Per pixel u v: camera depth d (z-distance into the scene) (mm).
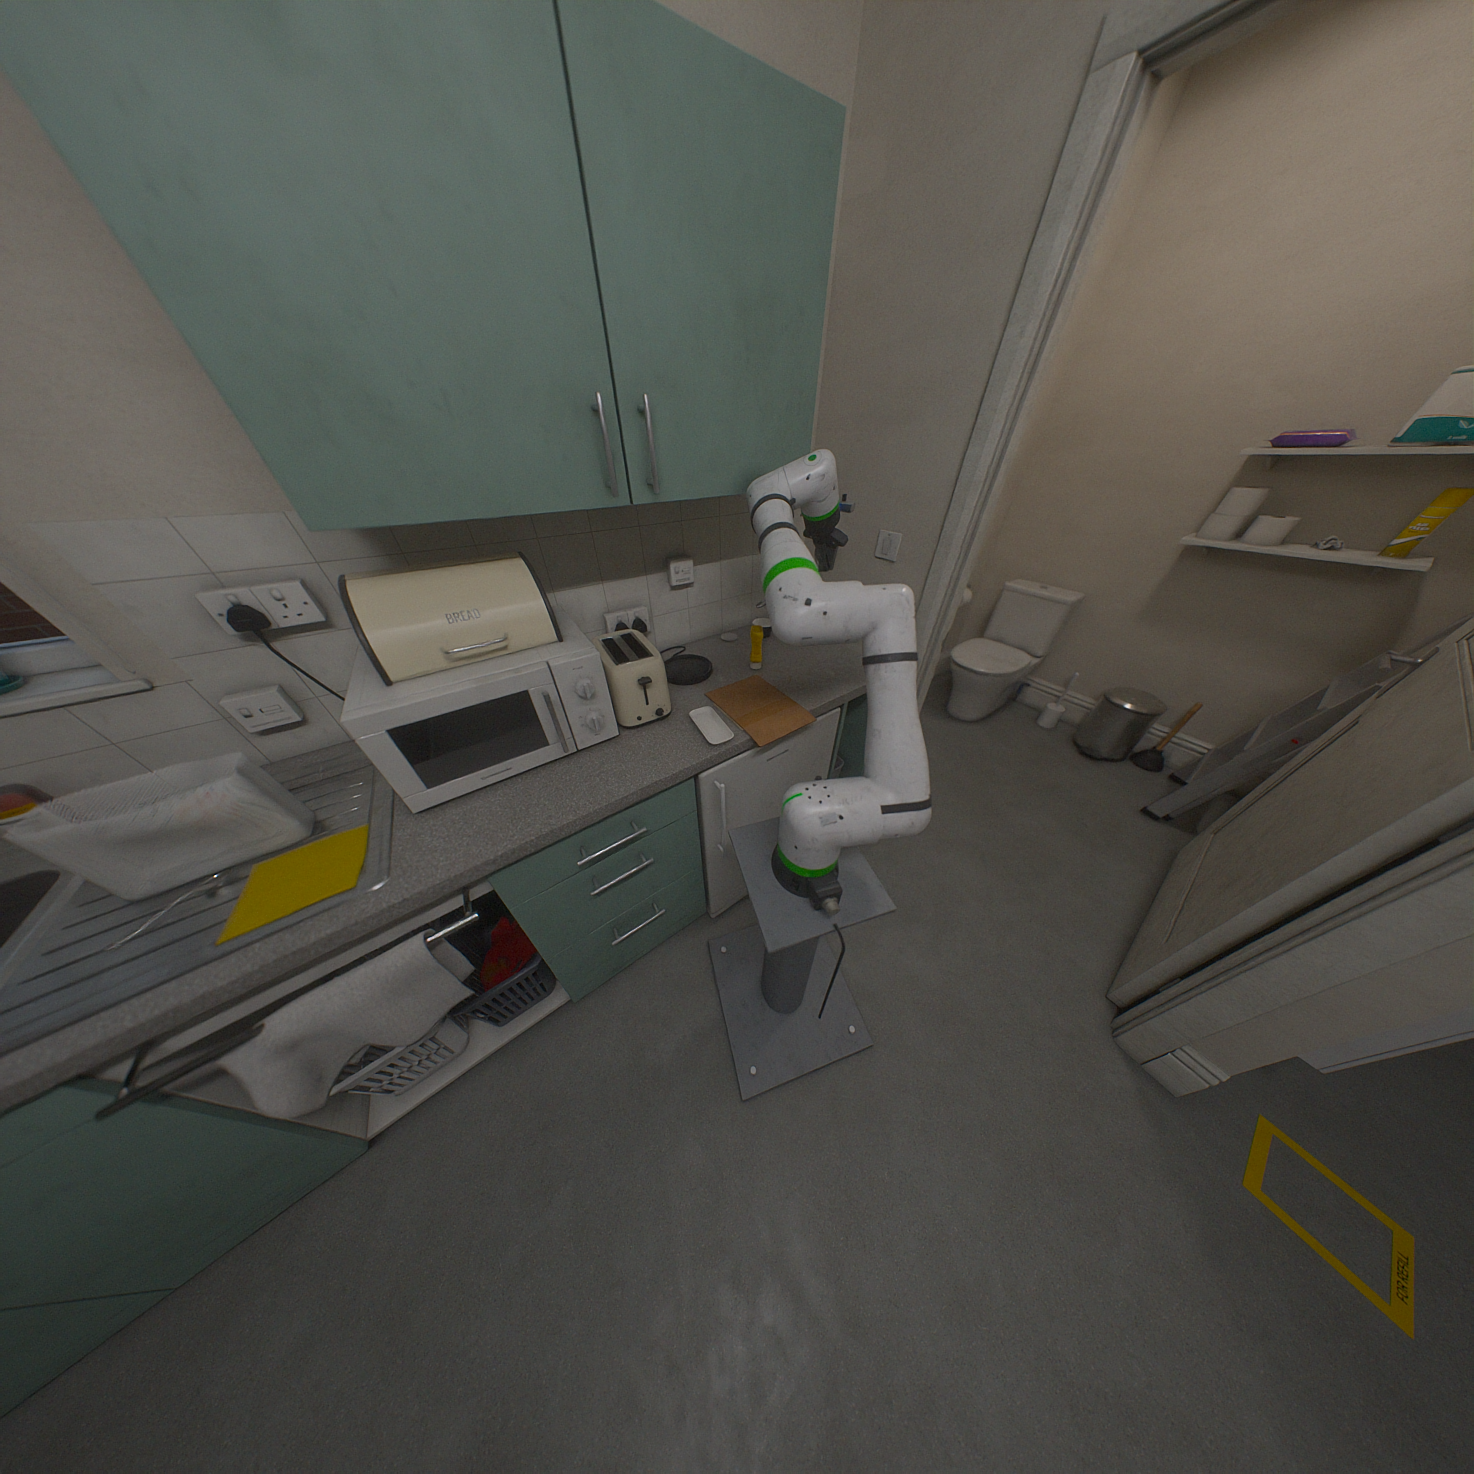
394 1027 729
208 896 707
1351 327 1479
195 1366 857
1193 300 1708
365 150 511
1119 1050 1234
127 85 429
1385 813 815
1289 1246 970
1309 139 1447
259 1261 947
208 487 739
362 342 574
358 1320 885
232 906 692
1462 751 770
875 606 731
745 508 1372
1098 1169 1046
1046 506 2293
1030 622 2378
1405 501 1500
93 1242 709
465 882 749
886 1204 992
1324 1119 1135
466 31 514
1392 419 1473
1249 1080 1191
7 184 555
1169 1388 834
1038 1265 933
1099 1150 1071
